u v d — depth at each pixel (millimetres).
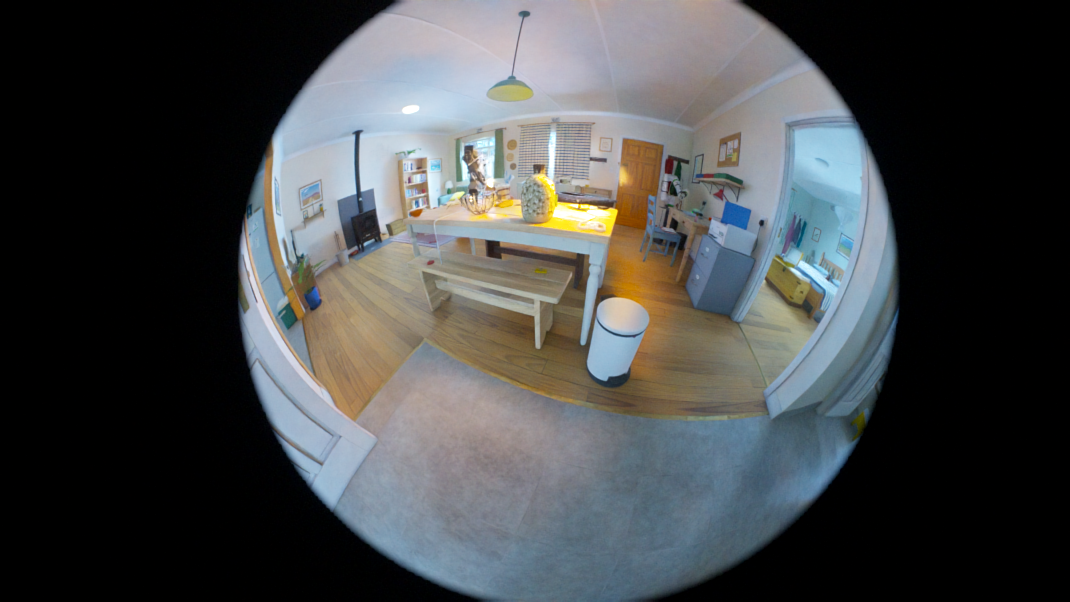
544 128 3499
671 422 768
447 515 263
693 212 2524
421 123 2555
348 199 1973
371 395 628
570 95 2342
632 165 3561
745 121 1041
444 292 1502
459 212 1220
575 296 1748
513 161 4150
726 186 1799
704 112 1791
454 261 1218
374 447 381
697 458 552
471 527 249
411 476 362
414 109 1687
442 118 2685
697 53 584
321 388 372
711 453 551
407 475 356
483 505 370
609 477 547
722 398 835
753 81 505
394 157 2742
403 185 3174
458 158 4300
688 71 947
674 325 1461
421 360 971
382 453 381
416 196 3849
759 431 543
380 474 272
